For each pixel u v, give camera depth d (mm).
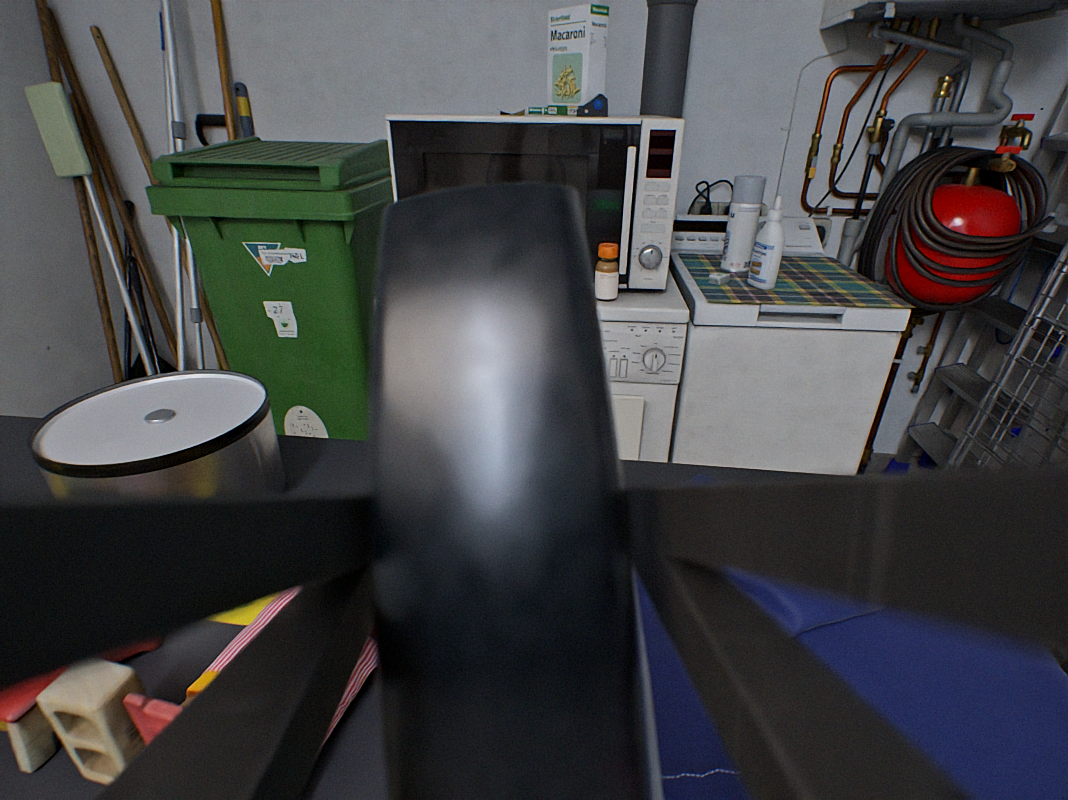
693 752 341
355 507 73
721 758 334
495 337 72
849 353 1115
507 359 71
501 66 1639
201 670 399
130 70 1766
